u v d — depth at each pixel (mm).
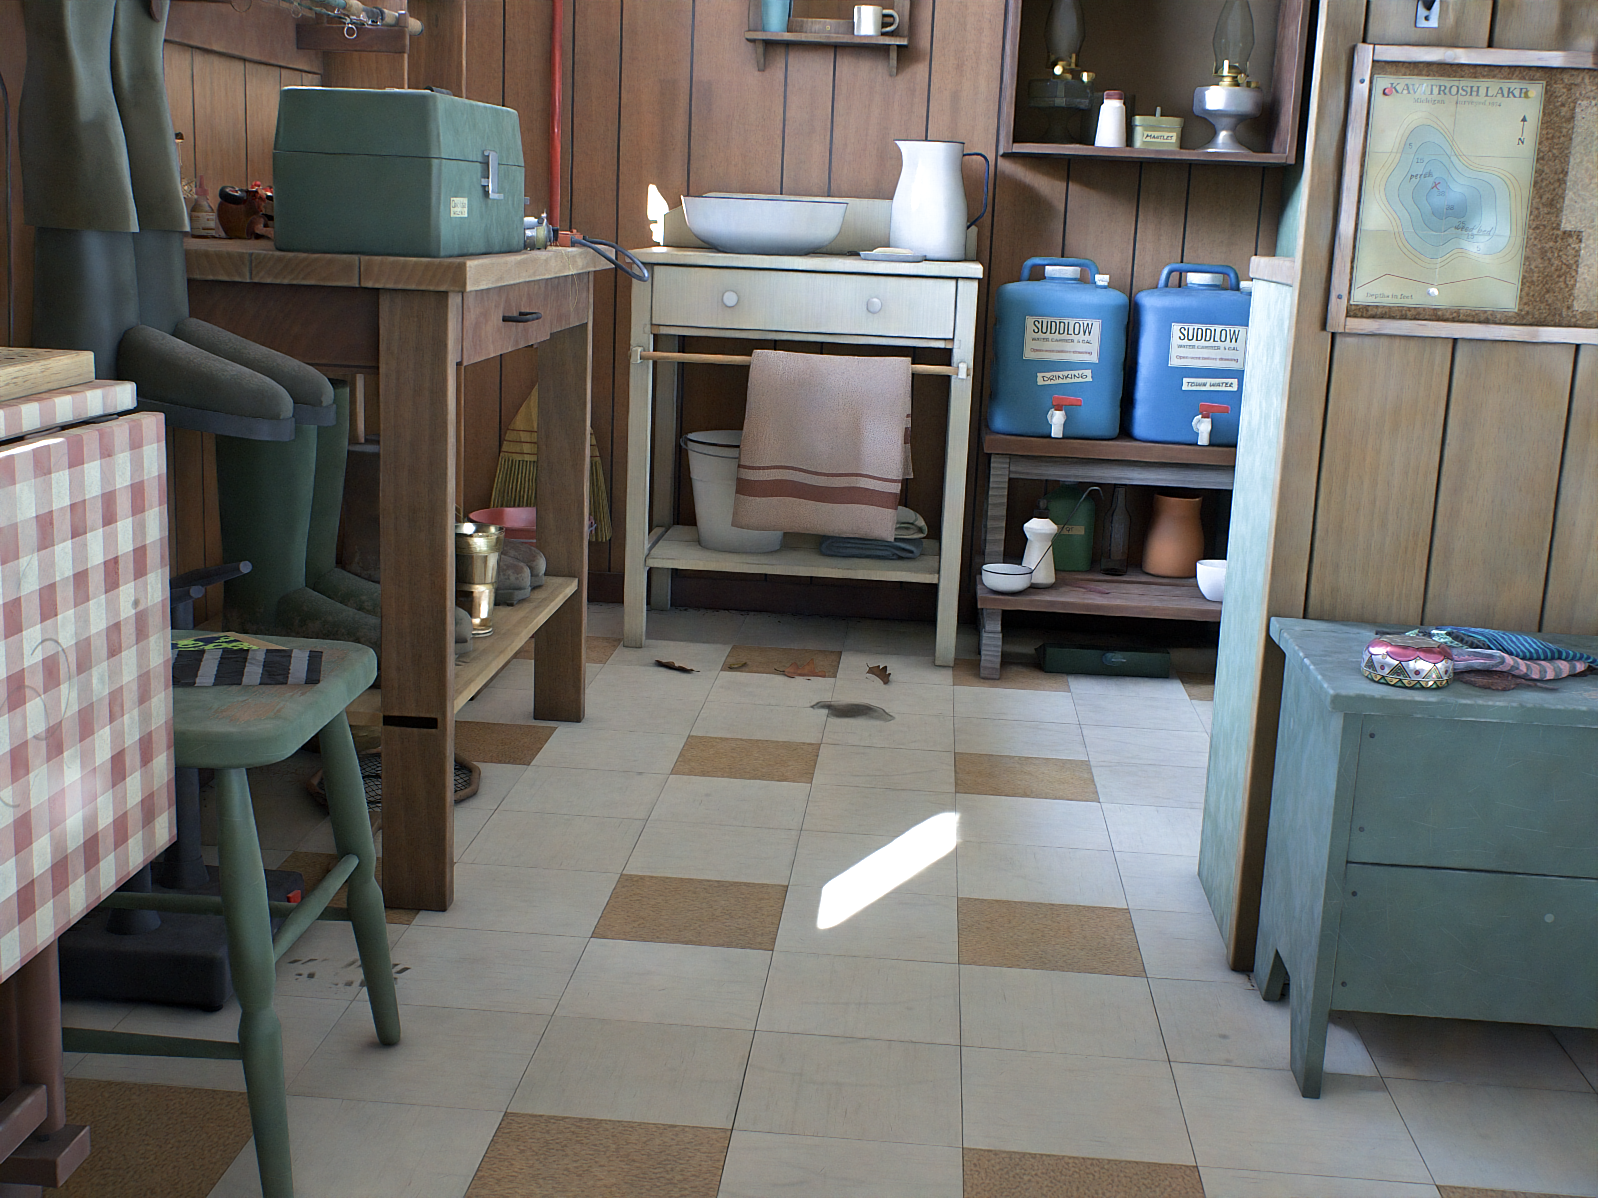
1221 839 2434
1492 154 2051
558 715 3237
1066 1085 1965
